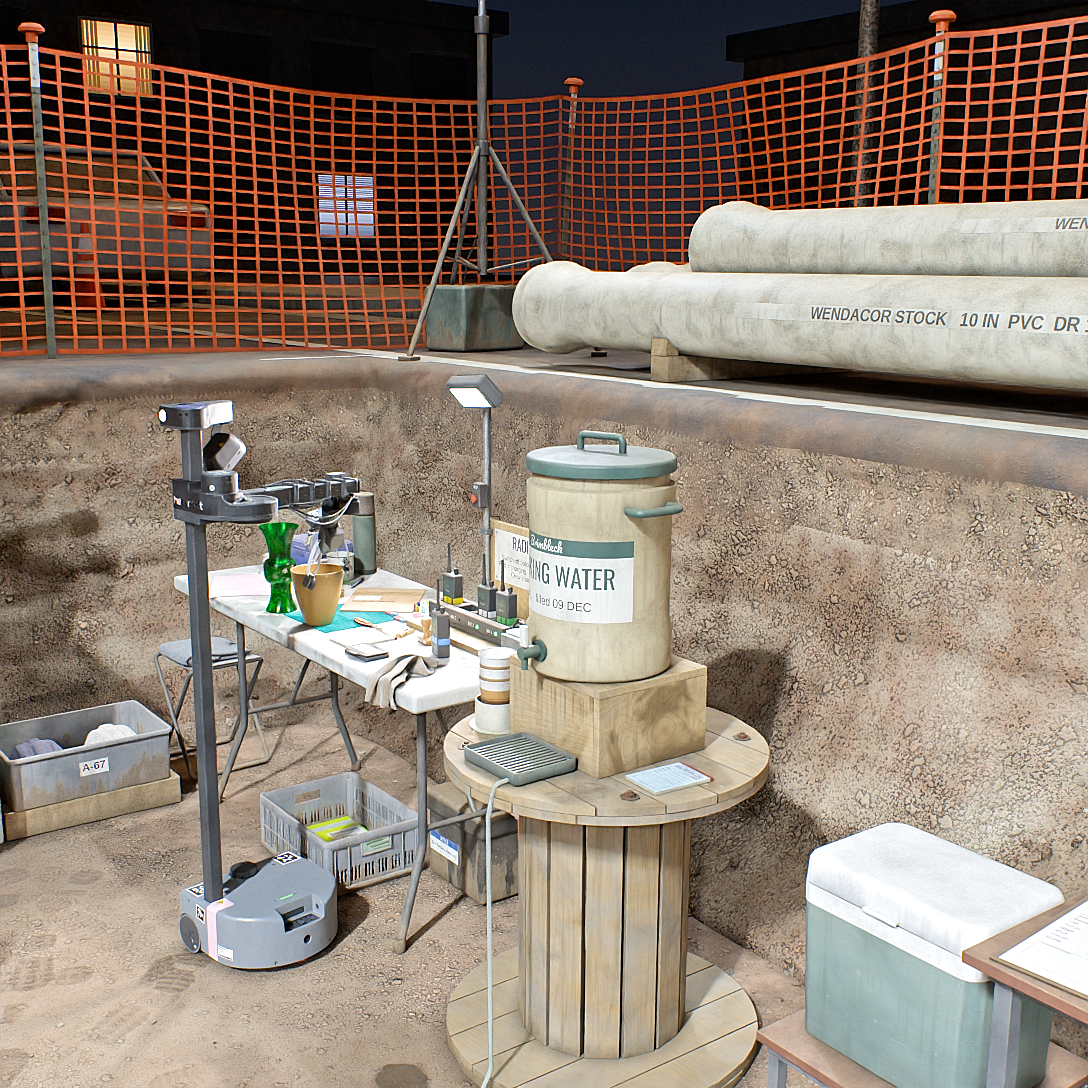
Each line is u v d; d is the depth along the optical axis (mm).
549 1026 2933
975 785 3174
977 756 3192
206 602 3204
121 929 3538
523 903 2964
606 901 2828
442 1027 3095
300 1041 3035
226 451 3245
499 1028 3019
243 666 4292
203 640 3214
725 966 3370
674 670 2847
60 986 3258
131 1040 3034
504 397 4828
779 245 4724
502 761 2783
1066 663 3068
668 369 4581
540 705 2879
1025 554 3169
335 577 3685
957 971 2074
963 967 2065
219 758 4759
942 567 3342
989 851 3106
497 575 3827
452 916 3620
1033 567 3150
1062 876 2957
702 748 2910
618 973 2861
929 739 3293
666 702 2821
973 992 2069
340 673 3420
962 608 3291
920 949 2129
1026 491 3149
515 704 2958
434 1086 2873
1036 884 2202
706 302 4369
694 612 4086
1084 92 4428
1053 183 4554
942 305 3638
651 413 4186
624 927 2849
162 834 4126
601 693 2706
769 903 3471
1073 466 3030
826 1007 2322
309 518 3558
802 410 3754
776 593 3834
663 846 2842
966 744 3221
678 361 4602
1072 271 3848
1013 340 3457
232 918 3277
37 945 3454
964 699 3257
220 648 4611
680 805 2628
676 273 4630
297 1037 3051
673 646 4111
